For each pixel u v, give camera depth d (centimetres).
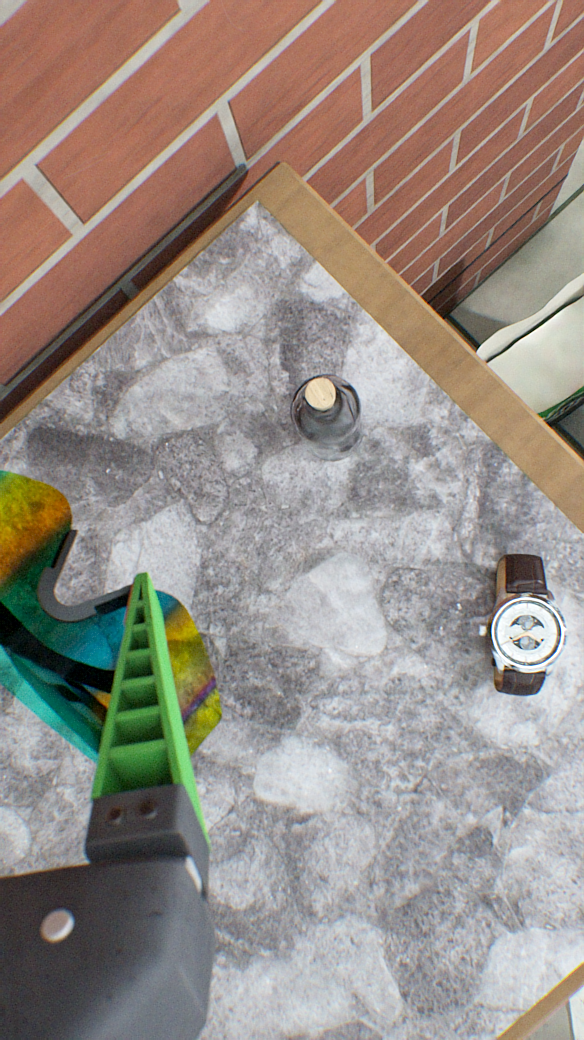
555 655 42.0
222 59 43.9
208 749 49.2
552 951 45.9
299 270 51.2
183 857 17.1
